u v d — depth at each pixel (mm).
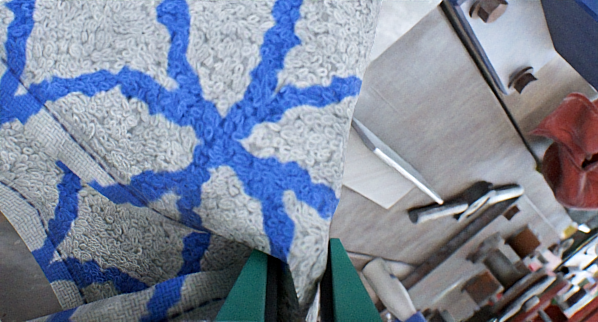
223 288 163
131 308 158
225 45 156
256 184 148
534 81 519
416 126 510
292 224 146
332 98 155
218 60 156
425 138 539
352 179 498
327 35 157
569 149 707
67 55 166
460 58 466
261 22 156
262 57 154
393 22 370
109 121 161
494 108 584
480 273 1076
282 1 157
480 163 682
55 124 167
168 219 164
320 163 152
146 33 161
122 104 160
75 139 166
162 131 156
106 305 159
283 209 147
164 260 184
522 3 429
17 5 169
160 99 157
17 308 358
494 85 547
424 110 496
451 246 854
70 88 166
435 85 475
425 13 383
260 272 146
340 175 156
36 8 168
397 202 617
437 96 491
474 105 550
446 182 661
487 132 622
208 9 159
